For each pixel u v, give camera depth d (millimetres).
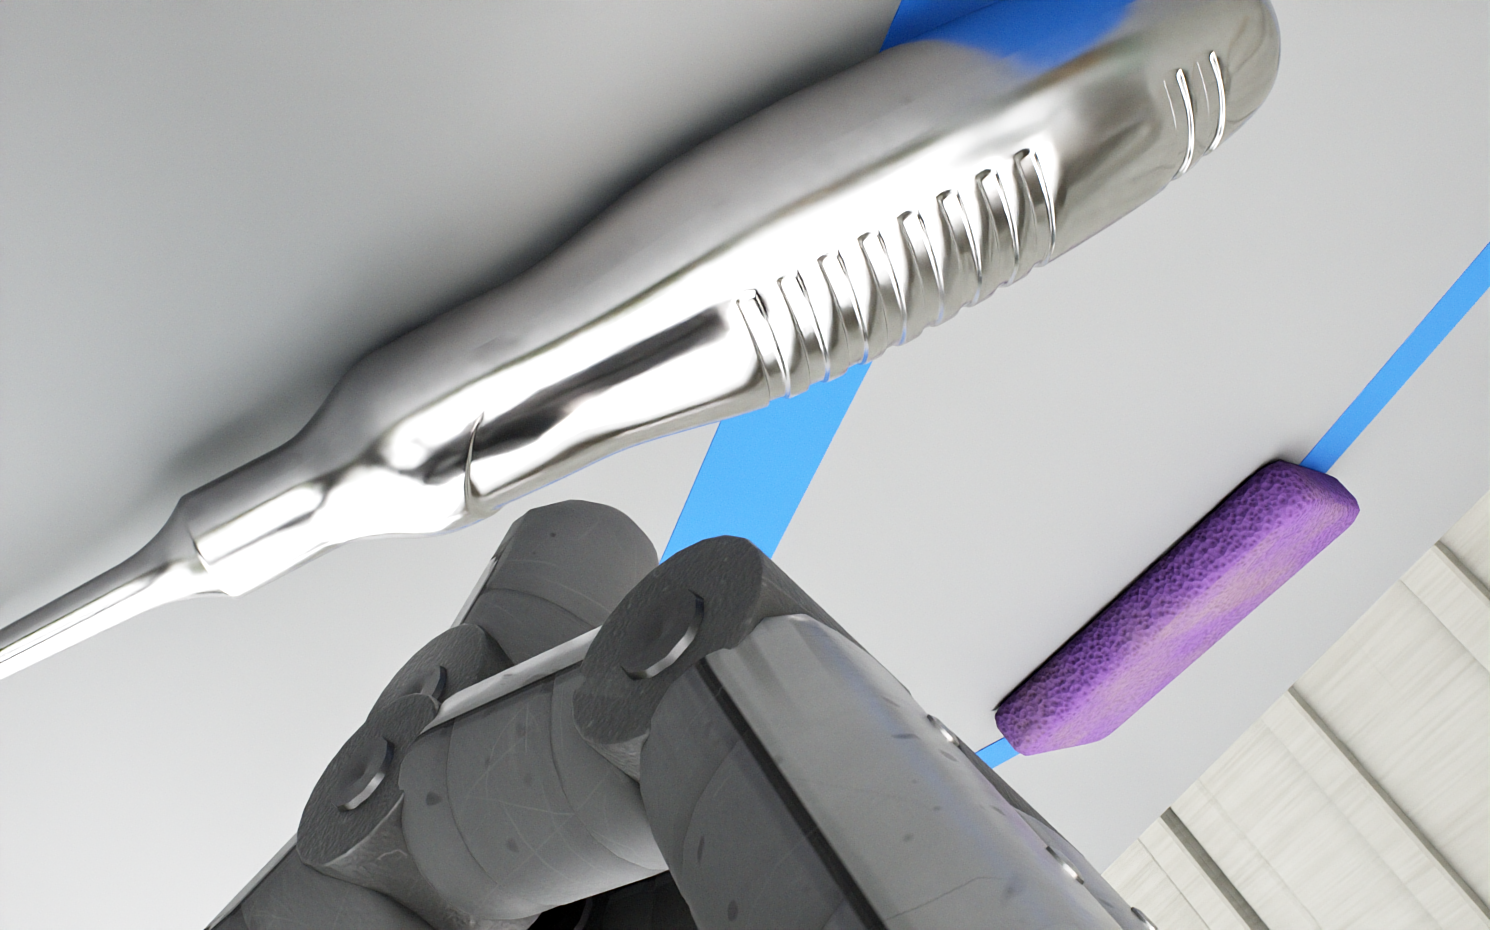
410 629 215
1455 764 862
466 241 160
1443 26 262
